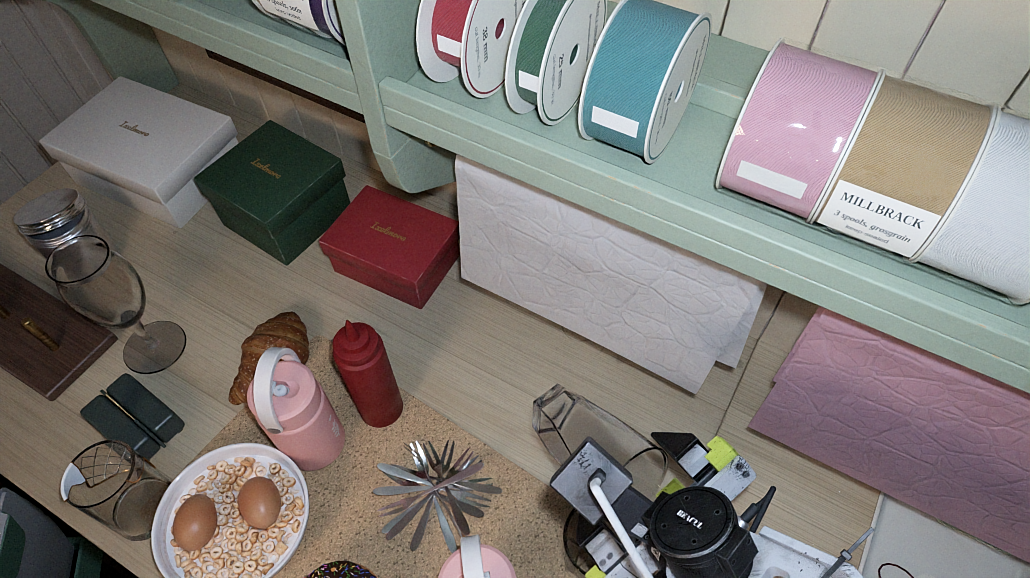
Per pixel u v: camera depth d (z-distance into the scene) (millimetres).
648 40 461
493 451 845
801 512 802
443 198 1077
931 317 444
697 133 559
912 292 443
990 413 544
